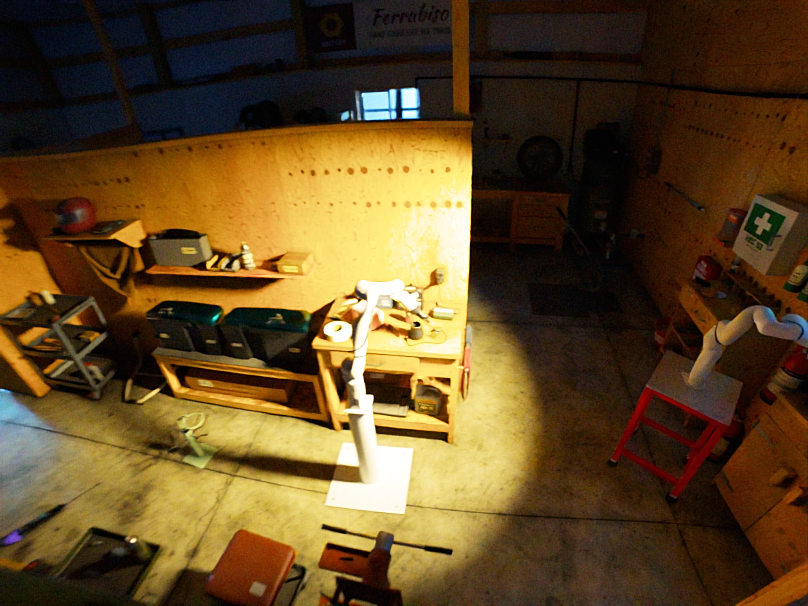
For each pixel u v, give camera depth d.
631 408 2.920
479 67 4.703
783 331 1.578
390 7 4.468
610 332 3.757
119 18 5.181
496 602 1.867
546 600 1.849
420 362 2.424
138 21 5.157
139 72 5.575
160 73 5.393
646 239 4.364
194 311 2.832
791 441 1.722
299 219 2.629
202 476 2.632
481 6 4.312
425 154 2.250
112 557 1.661
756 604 1.312
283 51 5.136
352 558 1.595
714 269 2.879
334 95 5.216
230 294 3.108
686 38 3.364
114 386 3.457
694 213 3.298
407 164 2.302
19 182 2.878
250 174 2.505
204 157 2.488
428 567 2.062
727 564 1.905
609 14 4.217
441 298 2.773
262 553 1.797
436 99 5.027
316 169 2.414
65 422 3.070
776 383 2.092
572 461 2.582
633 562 1.957
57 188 2.841
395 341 2.451
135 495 2.484
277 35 5.025
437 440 2.851
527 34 4.507
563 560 2.017
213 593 1.631
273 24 4.924
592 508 2.266
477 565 2.049
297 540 2.232
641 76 4.355
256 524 2.323
